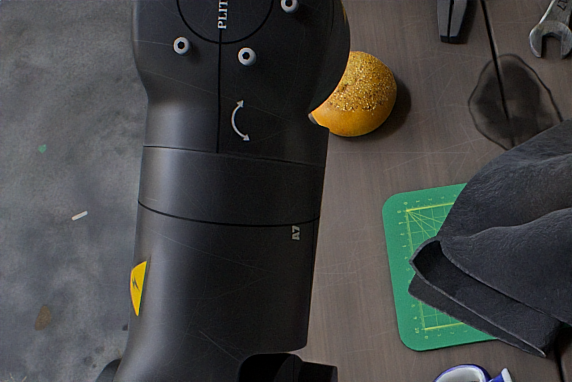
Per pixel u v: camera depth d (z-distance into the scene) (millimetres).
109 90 1708
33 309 1554
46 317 1546
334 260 659
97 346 1530
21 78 1722
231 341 273
